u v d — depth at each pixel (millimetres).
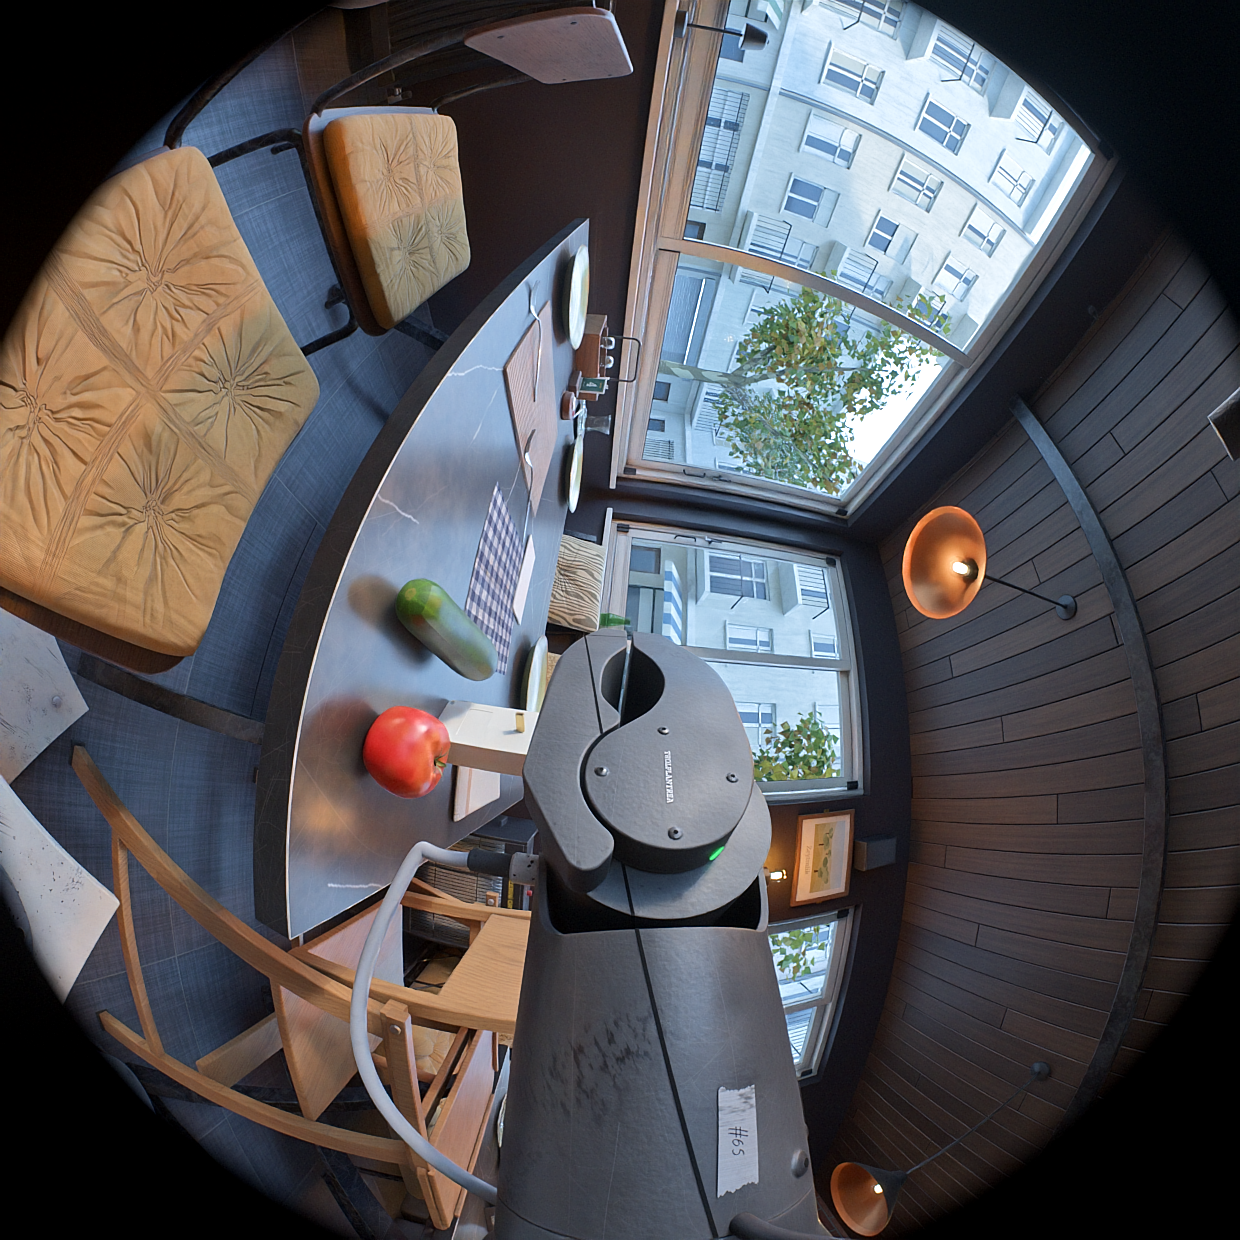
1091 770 536
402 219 282
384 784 184
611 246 777
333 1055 168
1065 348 508
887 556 1995
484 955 348
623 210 658
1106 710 528
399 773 184
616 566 1909
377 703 215
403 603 215
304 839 127
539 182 560
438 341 772
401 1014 177
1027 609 961
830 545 2043
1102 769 490
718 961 50
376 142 138
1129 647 435
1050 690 804
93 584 80
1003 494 1069
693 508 2027
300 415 285
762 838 82
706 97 302
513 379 383
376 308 356
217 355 146
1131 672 418
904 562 852
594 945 54
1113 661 526
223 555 224
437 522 283
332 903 136
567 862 61
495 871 96
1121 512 474
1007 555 1074
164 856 157
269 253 297
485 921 481
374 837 197
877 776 1531
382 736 191
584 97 306
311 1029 164
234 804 494
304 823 130
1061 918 406
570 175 545
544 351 485
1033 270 371
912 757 1562
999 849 840
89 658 163
